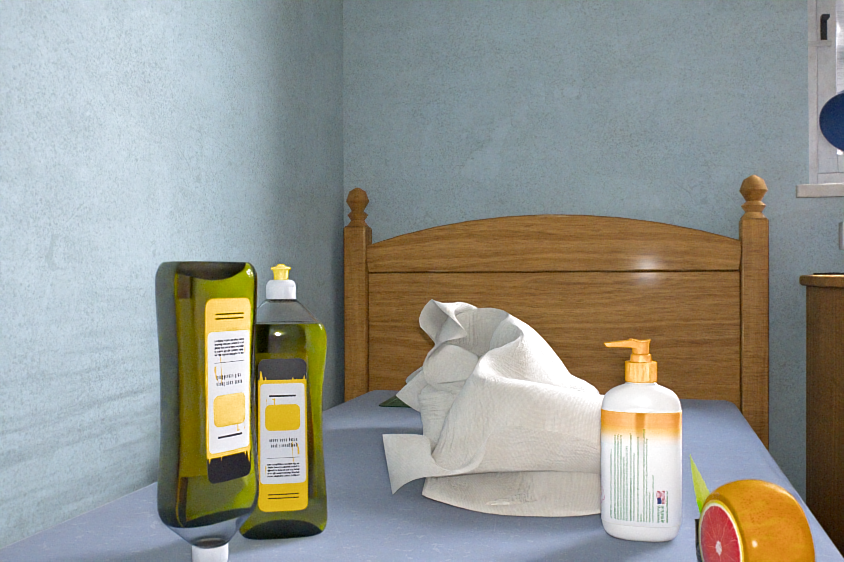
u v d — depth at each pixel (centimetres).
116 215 127.4
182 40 145.8
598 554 84.6
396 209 220.8
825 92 203.5
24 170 108.3
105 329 124.7
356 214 214.5
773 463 126.5
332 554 85.0
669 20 203.2
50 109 113.1
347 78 224.0
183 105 146.2
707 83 201.1
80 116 119.2
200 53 151.8
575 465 103.0
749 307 190.6
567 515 97.2
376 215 222.2
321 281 208.9
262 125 176.6
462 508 101.8
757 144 198.3
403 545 87.8
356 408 179.6
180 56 145.2
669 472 87.5
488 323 152.7
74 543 88.5
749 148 198.8
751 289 190.5
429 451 106.4
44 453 111.7
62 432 115.3
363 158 223.0
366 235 214.6
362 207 215.7
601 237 200.1
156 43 138.0
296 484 89.5
